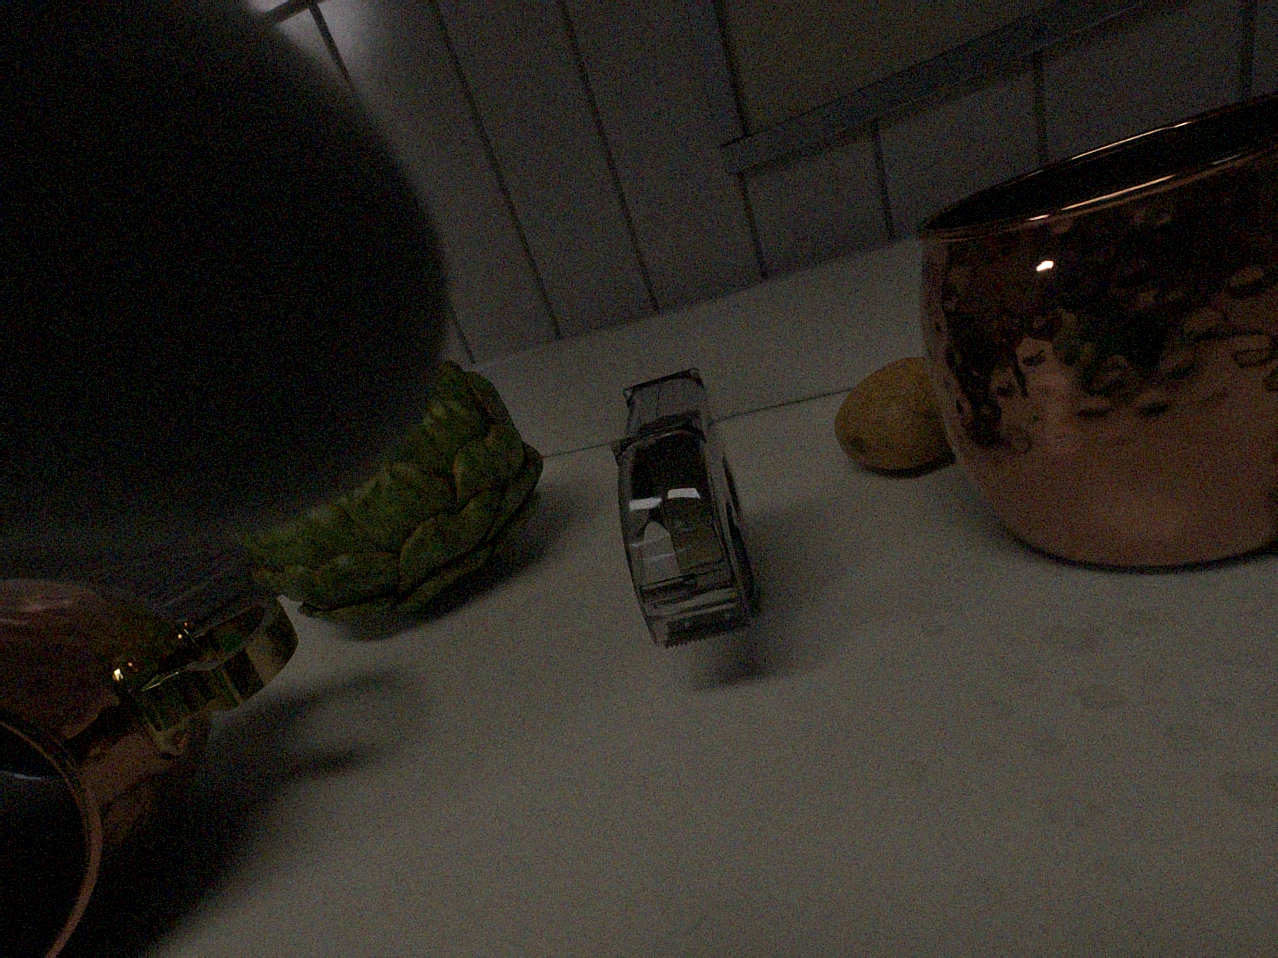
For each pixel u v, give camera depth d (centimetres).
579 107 40.5
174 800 20.6
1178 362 15.9
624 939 14.6
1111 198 15.3
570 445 47.6
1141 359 16.1
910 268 37.5
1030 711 16.5
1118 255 15.6
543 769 19.8
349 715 25.8
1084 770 14.9
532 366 45.8
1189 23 33.1
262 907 18.9
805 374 41.2
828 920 13.7
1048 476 18.4
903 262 37.5
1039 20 33.0
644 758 18.8
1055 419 17.5
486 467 29.6
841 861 14.6
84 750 17.4
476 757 21.2
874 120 37.1
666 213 41.5
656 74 38.8
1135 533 18.4
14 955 20.3
